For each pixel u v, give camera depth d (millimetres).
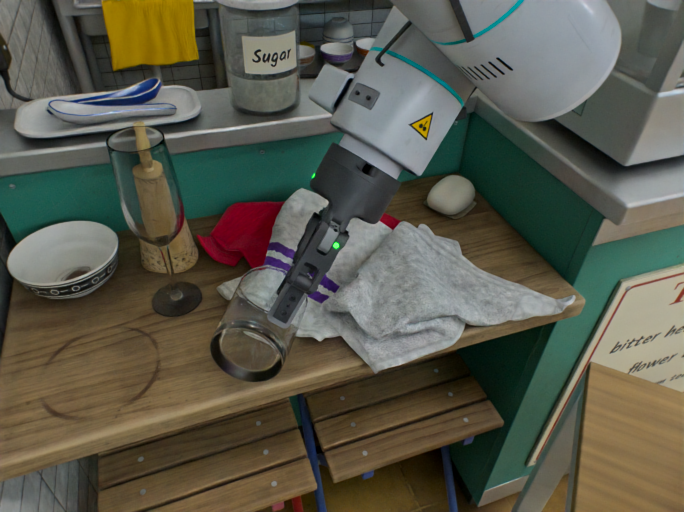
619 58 603
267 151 734
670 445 600
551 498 1209
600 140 625
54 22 1516
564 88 373
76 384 536
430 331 596
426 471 1246
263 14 622
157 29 1425
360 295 574
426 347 582
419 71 421
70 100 679
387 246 647
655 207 583
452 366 942
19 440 489
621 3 775
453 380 928
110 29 1382
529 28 328
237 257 687
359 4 2032
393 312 570
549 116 400
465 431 844
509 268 693
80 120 637
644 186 595
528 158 707
